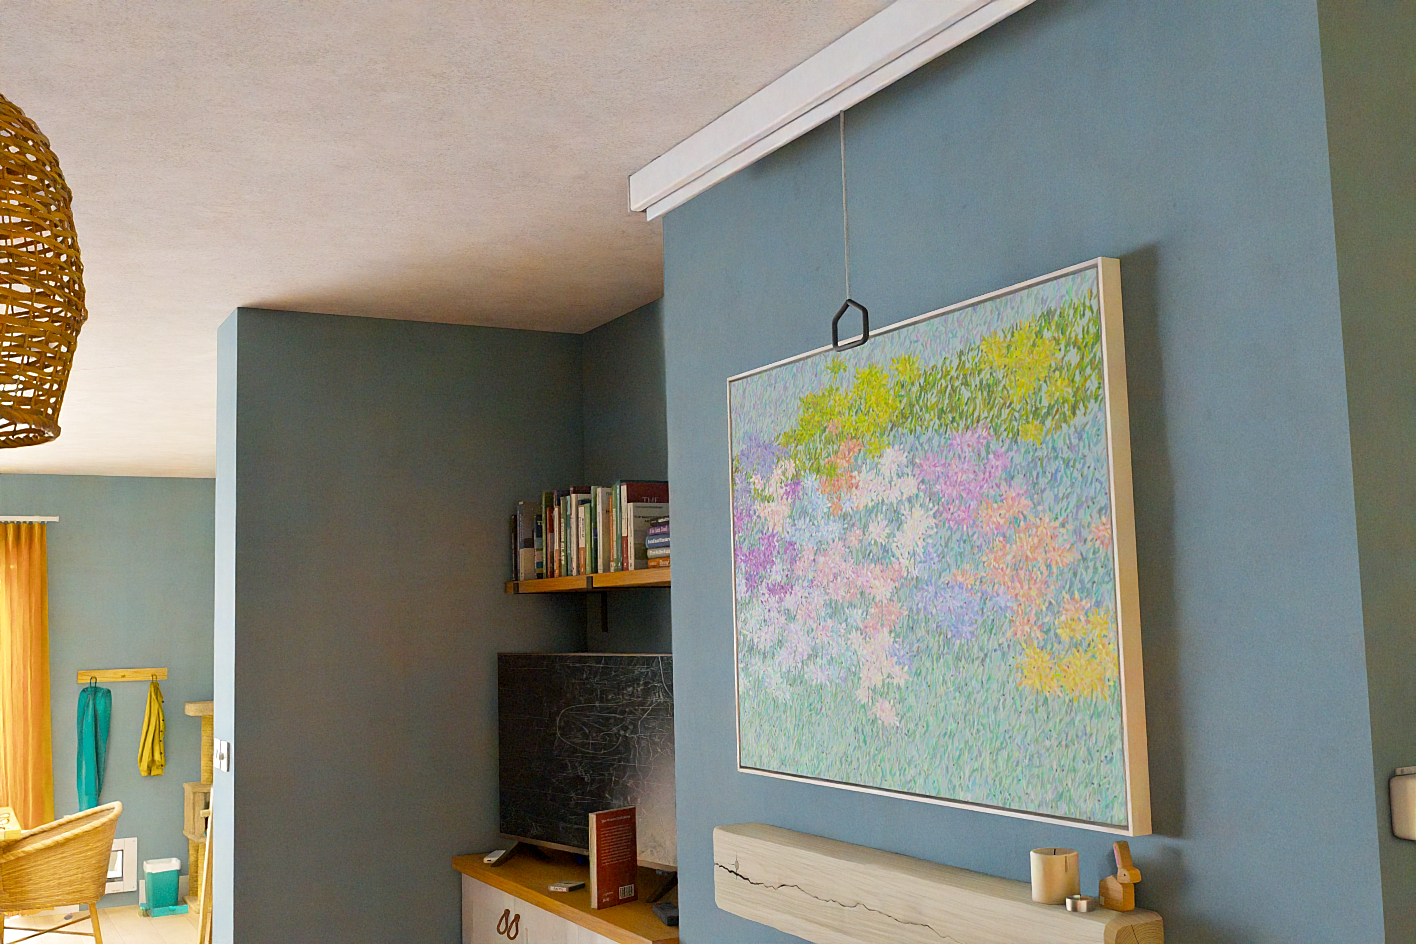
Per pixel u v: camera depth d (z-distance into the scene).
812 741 2.615
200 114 2.605
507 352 4.573
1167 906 1.903
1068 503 2.039
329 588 4.219
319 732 4.162
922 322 2.354
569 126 2.724
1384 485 1.697
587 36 2.305
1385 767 1.646
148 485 8.695
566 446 4.640
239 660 4.073
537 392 4.610
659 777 3.660
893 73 2.235
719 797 2.992
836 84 2.330
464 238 3.500
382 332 4.379
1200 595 1.868
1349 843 1.660
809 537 2.642
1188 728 1.880
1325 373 1.707
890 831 2.457
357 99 2.554
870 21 2.246
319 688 4.175
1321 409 1.711
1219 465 1.846
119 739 8.468
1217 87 1.864
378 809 4.222
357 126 2.692
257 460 4.155
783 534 2.723
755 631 2.806
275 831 4.073
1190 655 1.880
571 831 3.956
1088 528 2.002
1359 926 1.645
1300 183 1.745
